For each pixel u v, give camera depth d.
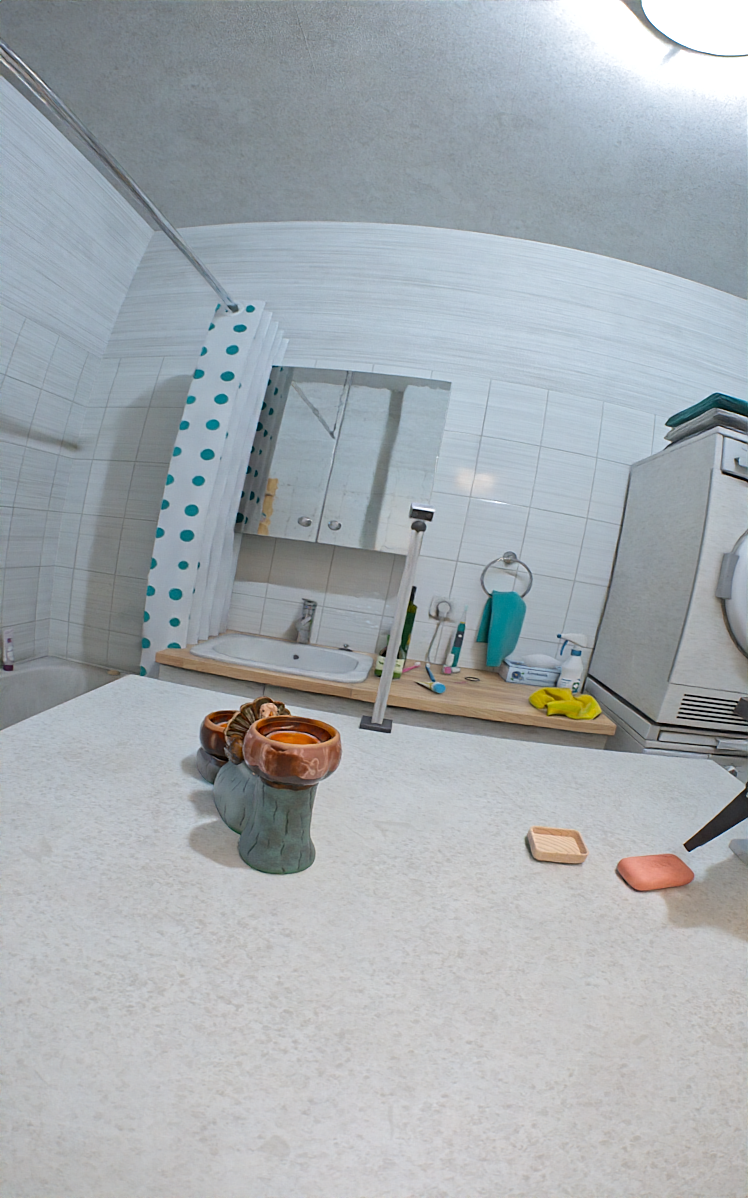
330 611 1.771
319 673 1.343
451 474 1.662
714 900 0.447
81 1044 0.199
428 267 1.543
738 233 1.009
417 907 0.443
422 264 1.542
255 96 0.757
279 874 0.471
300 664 1.671
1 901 0.319
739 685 1.062
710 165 0.730
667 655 1.125
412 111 0.816
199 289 1.633
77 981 0.260
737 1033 0.227
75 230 1.190
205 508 1.357
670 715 1.093
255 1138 0.153
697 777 0.868
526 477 1.638
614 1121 0.162
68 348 1.495
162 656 1.325
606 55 0.420
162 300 1.653
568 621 1.695
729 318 1.435
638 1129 0.149
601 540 1.643
